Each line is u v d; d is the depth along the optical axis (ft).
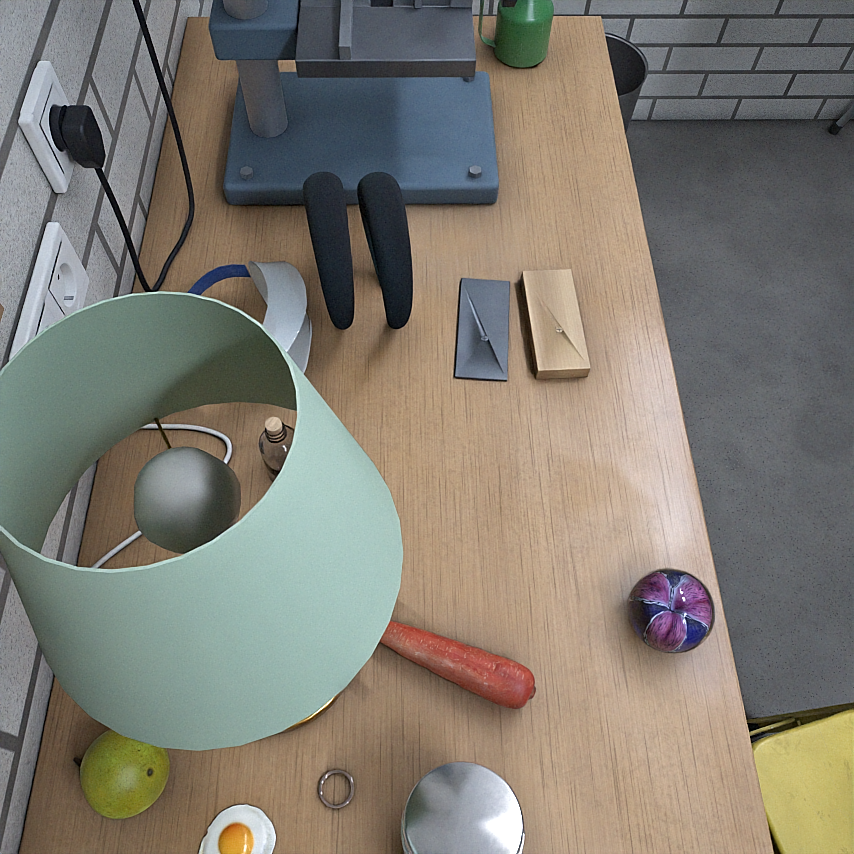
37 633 1.441
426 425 2.795
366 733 2.295
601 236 3.235
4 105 2.126
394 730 2.300
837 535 5.716
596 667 2.394
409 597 2.492
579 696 2.352
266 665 1.375
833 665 5.266
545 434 2.783
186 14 3.917
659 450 2.758
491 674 2.247
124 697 1.391
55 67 2.439
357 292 3.079
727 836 2.176
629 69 6.793
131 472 2.692
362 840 2.161
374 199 2.551
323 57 2.746
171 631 1.214
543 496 2.667
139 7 2.599
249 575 1.202
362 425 2.792
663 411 2.835
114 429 1.783
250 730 1.507
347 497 1.401
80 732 2.287
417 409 2.826
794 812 2.894
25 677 2.205
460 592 2.502
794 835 2.857
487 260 3.166
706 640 2.438
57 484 1.702
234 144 3.305
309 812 2.193
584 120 3.572
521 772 2.249
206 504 1.390
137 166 3.175
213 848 2.136
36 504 1.614
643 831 2.180
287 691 1.465
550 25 3.624
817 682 5.211
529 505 2.650
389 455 2.735
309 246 3.190
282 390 1.754
